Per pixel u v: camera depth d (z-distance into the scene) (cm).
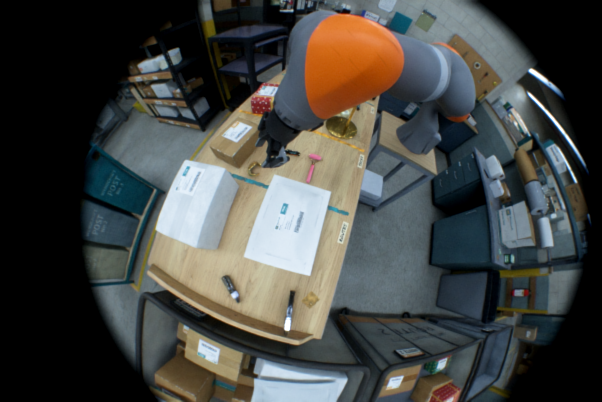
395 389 49.2
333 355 45.7
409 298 146.3
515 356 176.6
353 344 70.9
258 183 55.0
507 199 106.5
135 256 76.6
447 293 142.9
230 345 31.0
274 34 81.3
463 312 109.3
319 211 54.8
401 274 152.2
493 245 86.4
